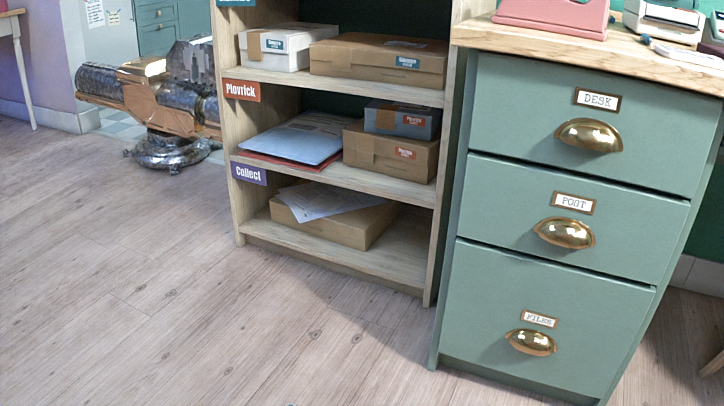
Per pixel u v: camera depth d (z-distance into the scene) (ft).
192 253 4.513
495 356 2.871
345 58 3.408
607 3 1.853
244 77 3.678
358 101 4.756
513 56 2.045
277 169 3.956
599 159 2.058
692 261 3.877
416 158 3.579
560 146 2.121
